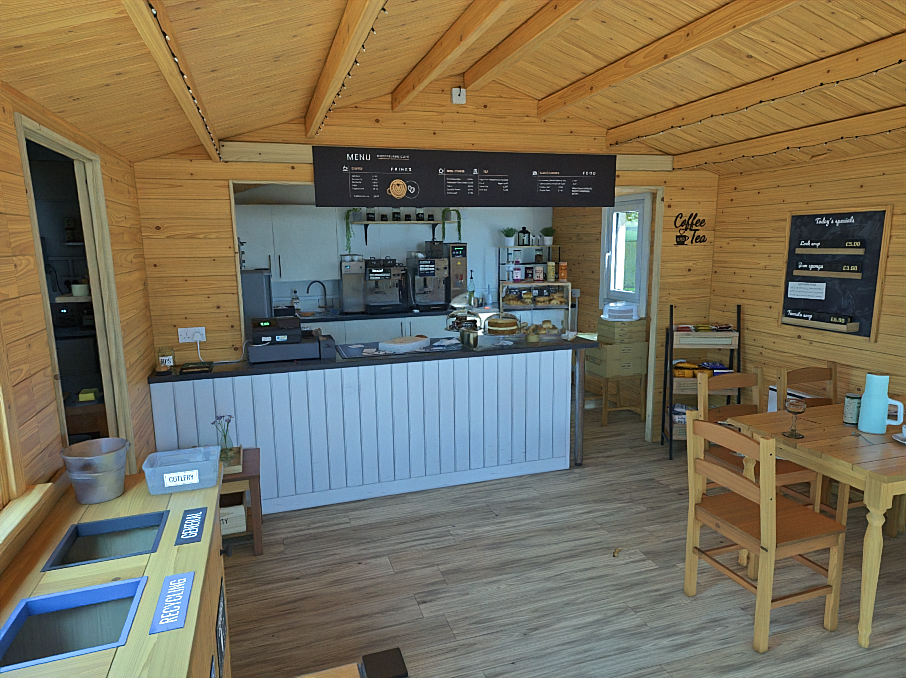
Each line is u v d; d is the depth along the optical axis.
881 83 2.664
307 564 2.991
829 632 2.454
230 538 3.269
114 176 2.807
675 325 4.421
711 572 2.876
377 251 6.183
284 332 3.550
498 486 3.878
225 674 1.660
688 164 4.115
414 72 3.102
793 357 3.940
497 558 3.014
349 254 6.053
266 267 5.561
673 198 4.366
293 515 3.522
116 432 2.695
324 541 3.213
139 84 1.994
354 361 3.532
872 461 2.303
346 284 5.742
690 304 4.570
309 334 3.808
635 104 3.572
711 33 2.443
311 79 2.650
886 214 3.301
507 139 3.898
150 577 1.310
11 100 1.676
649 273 5.134
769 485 2.204
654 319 4.493
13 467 1.459
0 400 1.425
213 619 1.450
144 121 2.479
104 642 1.351
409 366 3.674
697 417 2.529
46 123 1.940
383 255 6.209
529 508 3.559
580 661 2.289
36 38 1.438
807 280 3.790
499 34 2.983
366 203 3.633
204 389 3.322
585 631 2.458
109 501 1.698
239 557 3.072
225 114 2.800
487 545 3.141
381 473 3.733
